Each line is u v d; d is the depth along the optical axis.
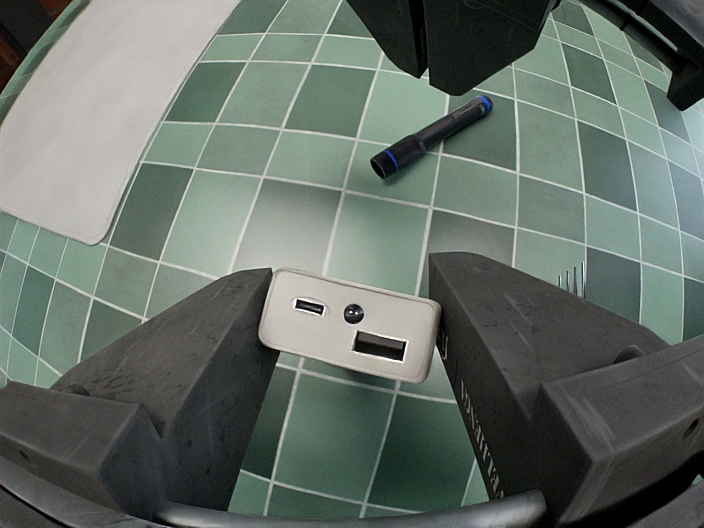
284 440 0.176
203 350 0.060
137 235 0.218
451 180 0.214
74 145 0.250
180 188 0.226
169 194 0.225
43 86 0.296
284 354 0.191
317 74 0.247
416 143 0.206
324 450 0.174
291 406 0.182
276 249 0.208
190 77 0.259
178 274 0.208
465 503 0.158
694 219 0.195
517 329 0.056
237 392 0.067
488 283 0.077
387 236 0.206
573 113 0.227
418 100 0.234
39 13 1.104
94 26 0.323
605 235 0.197
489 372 0.051
